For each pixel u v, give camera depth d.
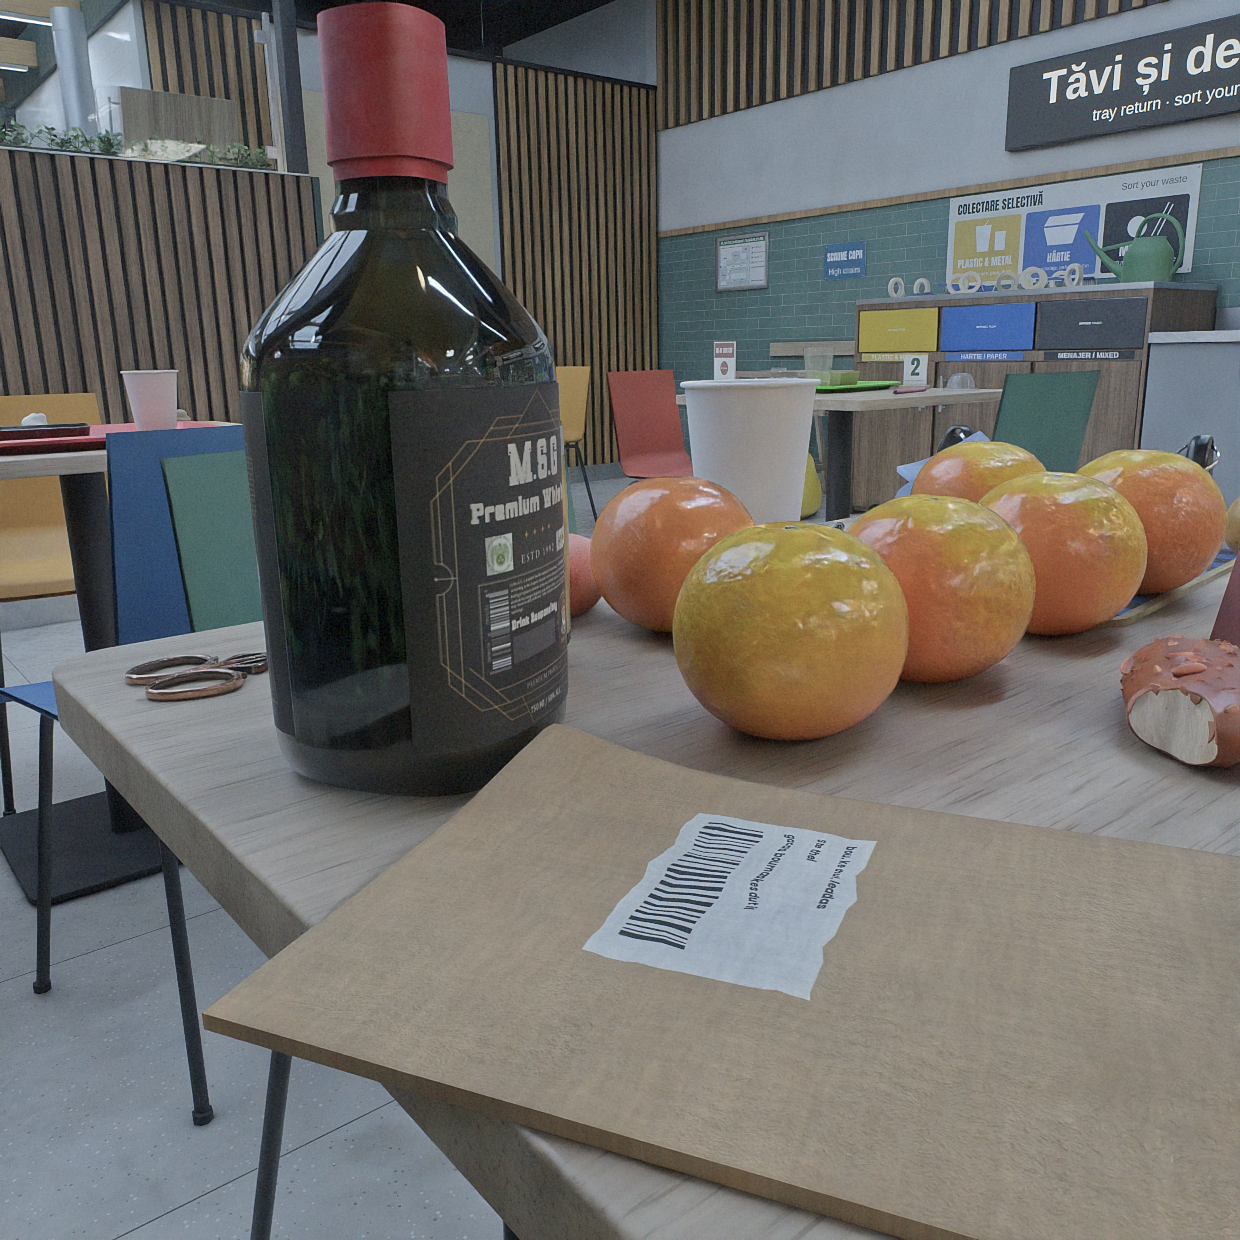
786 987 0.215
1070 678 0.422
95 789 2.207
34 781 2.255
